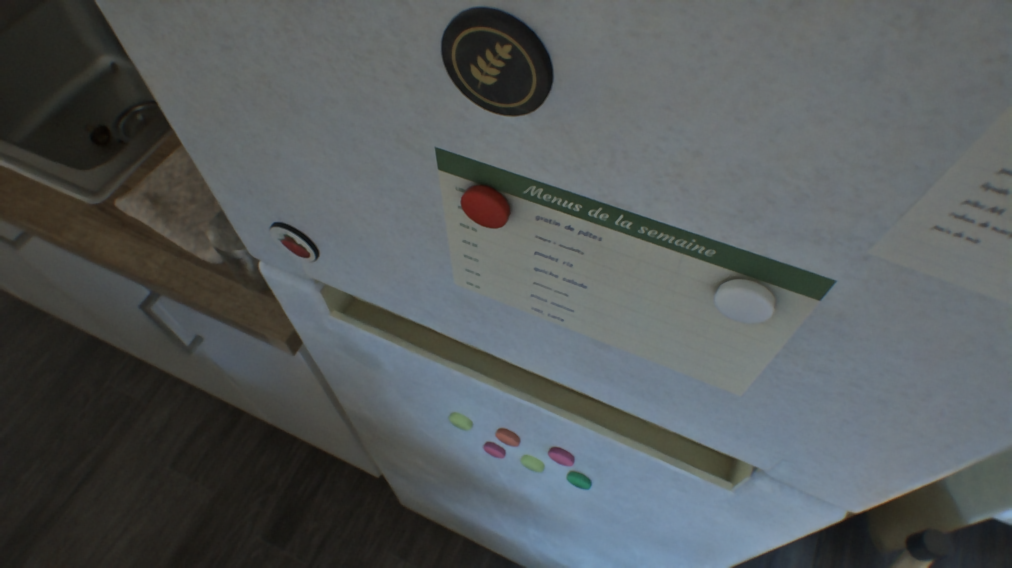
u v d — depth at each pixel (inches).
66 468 63.16
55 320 71.97
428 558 58.19
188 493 61.66
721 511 22.37
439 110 11.84
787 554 57.78
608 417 22.99
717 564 27.96
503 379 23.84
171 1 12.80
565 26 9.15
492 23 9.46
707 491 21.44
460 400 25.42
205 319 37.19
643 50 8.90
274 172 16.77
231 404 66.32
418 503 52.91
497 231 14.26
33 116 46.26
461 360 24.27
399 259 17.63
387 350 24.47
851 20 7.36
